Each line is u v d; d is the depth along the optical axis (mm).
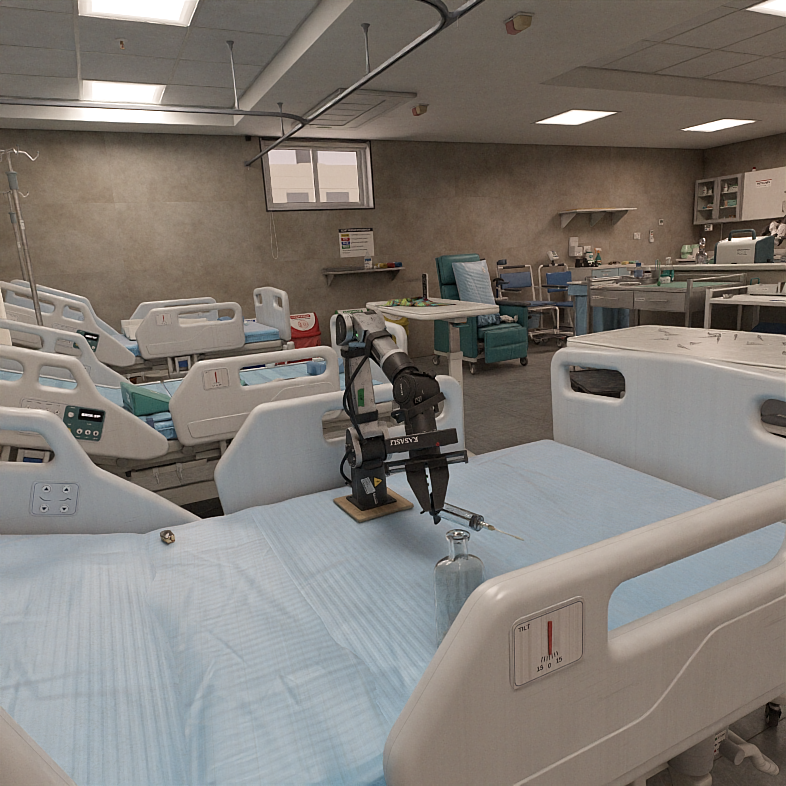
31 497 1259
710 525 730
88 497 1309
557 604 630
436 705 586
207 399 2352
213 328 4105
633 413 1559
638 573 682
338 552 1172
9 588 1000
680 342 1665
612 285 4069
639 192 8136
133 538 1279
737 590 797
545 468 1549
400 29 3301
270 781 668
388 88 4447
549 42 3661
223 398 2379
